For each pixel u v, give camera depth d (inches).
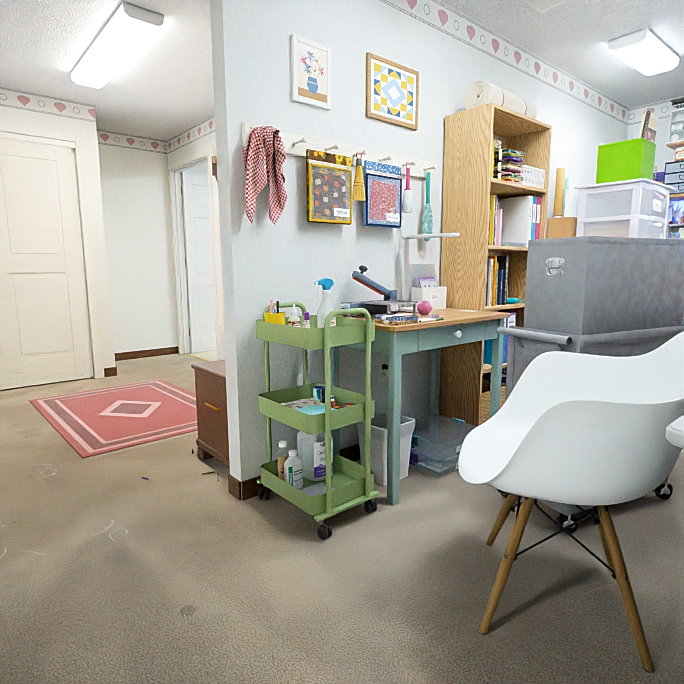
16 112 146.75
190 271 213.48
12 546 67.67
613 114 157.63
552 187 137.15
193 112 168.51
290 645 49.80
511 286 121.08
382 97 90.38
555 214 134.69
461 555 65.24
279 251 80.15
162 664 47.47
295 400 80.28
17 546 67.66
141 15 100.42
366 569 62.28
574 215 134.49
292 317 77.74
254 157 72.27
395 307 92.96
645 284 70.16
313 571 61.90
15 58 124.66
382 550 66.44
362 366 95.92
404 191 94.81
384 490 84.28
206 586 59.06
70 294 162.36
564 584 59.23
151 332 210.63
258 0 72.57
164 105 161.14
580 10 102.11
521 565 63.02
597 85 144.49
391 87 91.55
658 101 158.70
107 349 171.69
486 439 61.40
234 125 72.39
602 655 48.40
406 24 92.93
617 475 42.39
